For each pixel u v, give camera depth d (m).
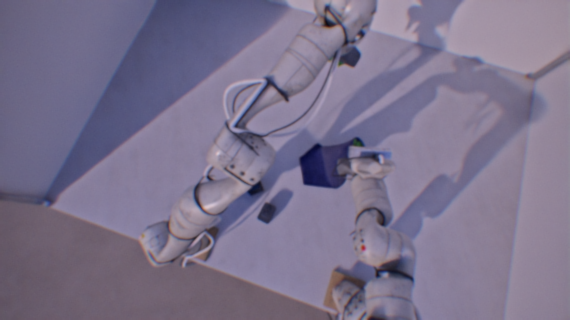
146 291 1.733
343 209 1.067
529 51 1.108
